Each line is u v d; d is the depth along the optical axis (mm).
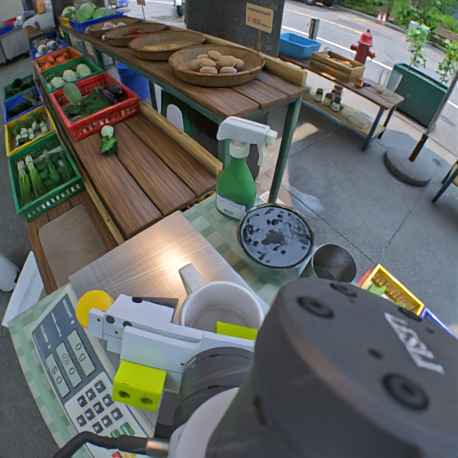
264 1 848
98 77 1061
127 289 344
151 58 809
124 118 921
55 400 307
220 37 919
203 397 104
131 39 930
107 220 829
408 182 1775
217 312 323
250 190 474
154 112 881
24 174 960
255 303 241
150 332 148
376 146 2065
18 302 928
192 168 761
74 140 852
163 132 876
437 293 1213
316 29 3106
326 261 459
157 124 885
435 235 1476
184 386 124
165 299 222
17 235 1384
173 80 714
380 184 1759
